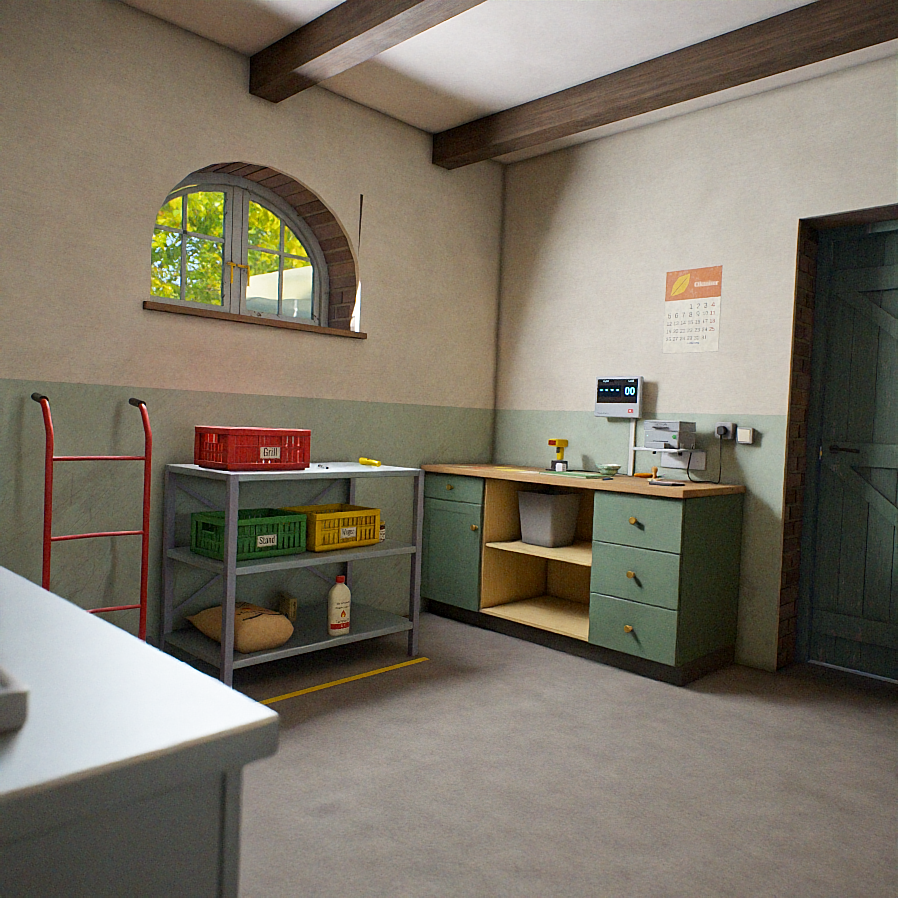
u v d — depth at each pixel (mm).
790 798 2310
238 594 3514
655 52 3232
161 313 3187
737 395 3648
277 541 3114
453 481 4142
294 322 3994
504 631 3974
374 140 3949
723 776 2437
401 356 4160
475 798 2226
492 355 4698
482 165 4544
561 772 2416
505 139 3869
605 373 4169
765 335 3556
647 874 1884
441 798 2218
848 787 2400
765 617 3549
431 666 3407
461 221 4441
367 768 2390
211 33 3224
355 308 3960
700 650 3373
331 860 1888
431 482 4264
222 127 3341
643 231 4009
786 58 2923
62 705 619
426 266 4259
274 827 2029
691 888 1835
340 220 3821
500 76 3506
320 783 2280
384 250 4035
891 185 3192
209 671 3229
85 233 2957
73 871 517
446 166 4286
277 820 2064
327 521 3284
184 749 559
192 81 3233
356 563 4006
